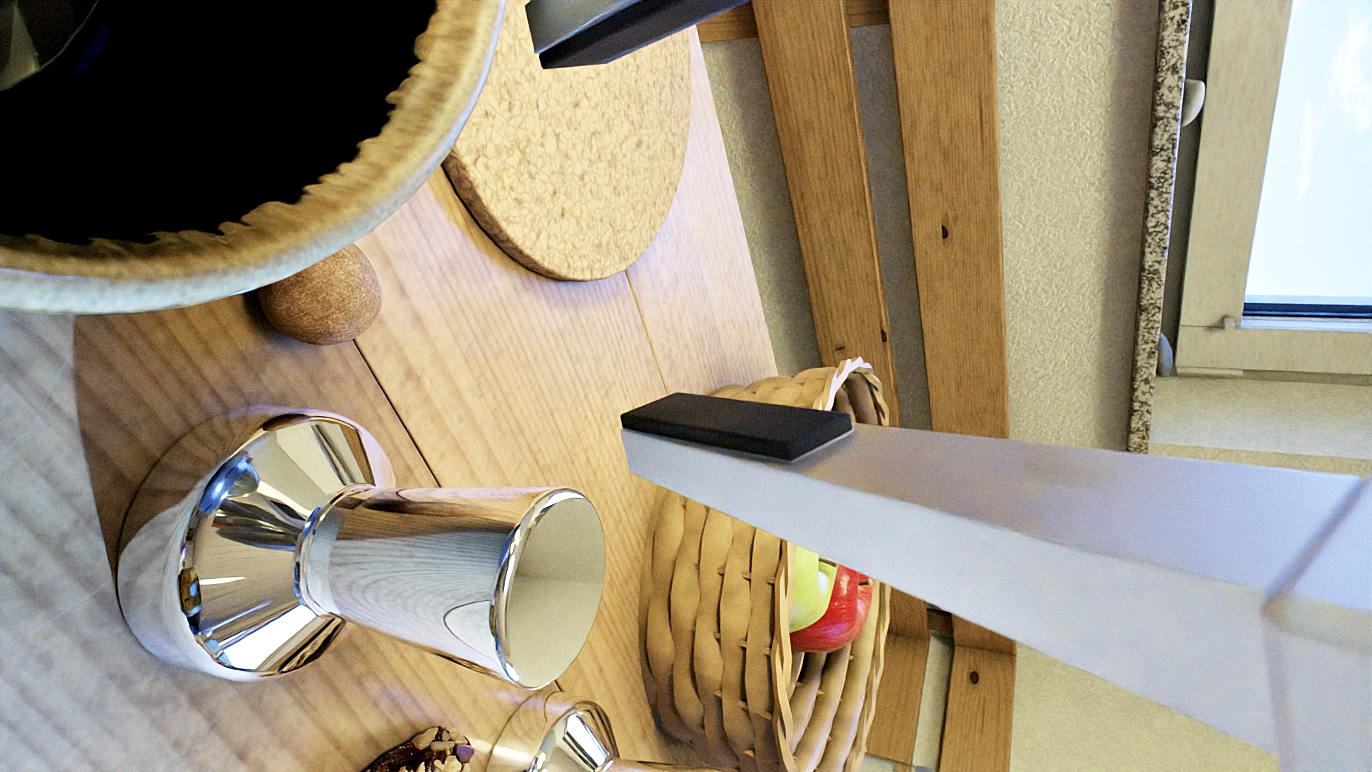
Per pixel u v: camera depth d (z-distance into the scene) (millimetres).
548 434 306
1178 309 1157
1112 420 1146
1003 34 887
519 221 273
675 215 402
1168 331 1192
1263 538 54
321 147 120
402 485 239
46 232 99
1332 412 1125
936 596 70
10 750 151
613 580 352
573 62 103
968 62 879
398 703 239
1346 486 58
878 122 991
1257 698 50
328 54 134
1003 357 1095
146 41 144
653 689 379
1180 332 1163
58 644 158
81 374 161
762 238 1147
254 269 97
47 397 155
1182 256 1118
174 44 144
